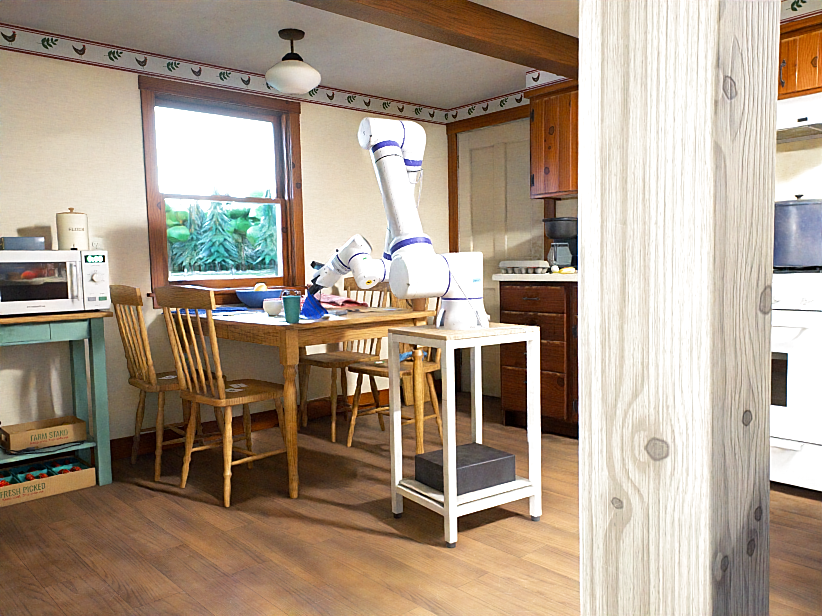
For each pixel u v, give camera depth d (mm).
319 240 4371
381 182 2565
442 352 2337
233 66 3907
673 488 735
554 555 2305
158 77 3648
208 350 3898
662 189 721
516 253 4709
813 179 3315
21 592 2145
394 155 2577
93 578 2223
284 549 2400
